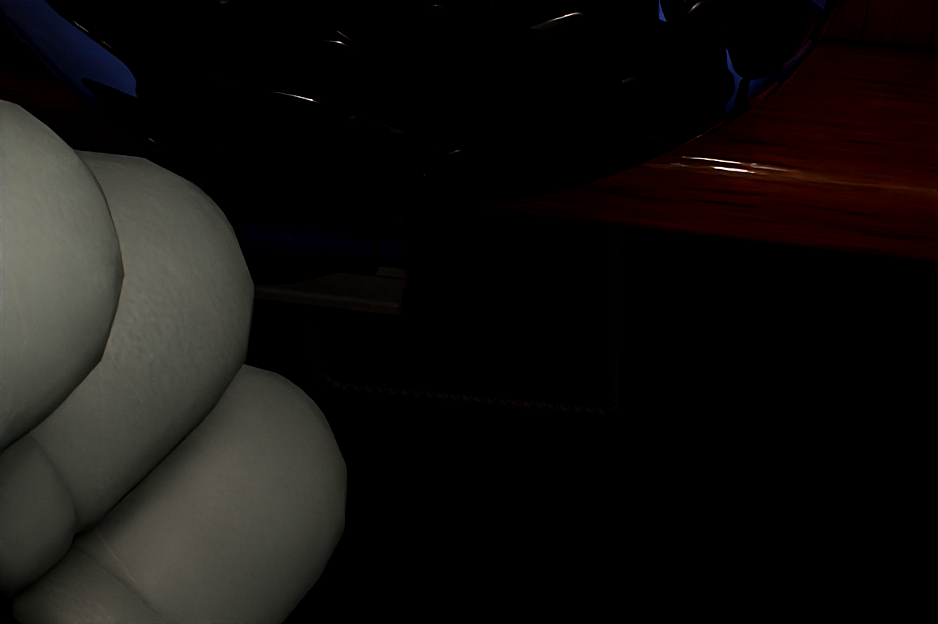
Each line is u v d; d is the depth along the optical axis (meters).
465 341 1.696
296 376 1.712
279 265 0.998
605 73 0.158
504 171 0.171
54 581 0.087
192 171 0.182
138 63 0.162
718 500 2.036
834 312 1.757
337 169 0.170
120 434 0.076
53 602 0.086
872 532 2.039
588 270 1.741
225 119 0.166
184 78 0.162
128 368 0.075
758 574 2.143
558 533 2.139
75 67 0.170
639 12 0.153
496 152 0.167
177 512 0.089
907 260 0.285
